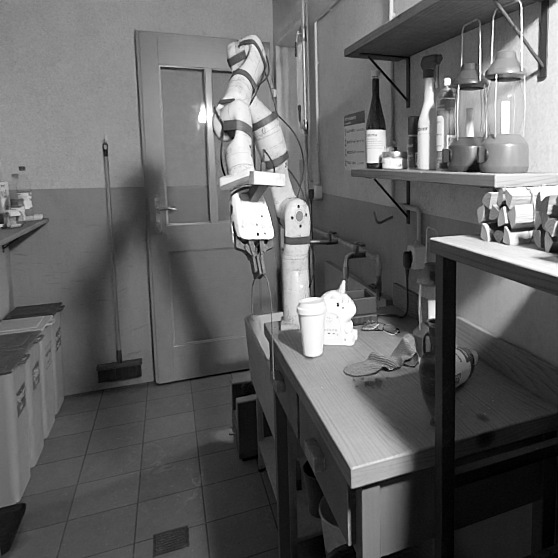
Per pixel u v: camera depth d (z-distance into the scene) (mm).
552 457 1196
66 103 3522
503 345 1369
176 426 3256
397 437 1068
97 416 3387
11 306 3449
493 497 1141
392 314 1895
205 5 3835
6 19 3338
